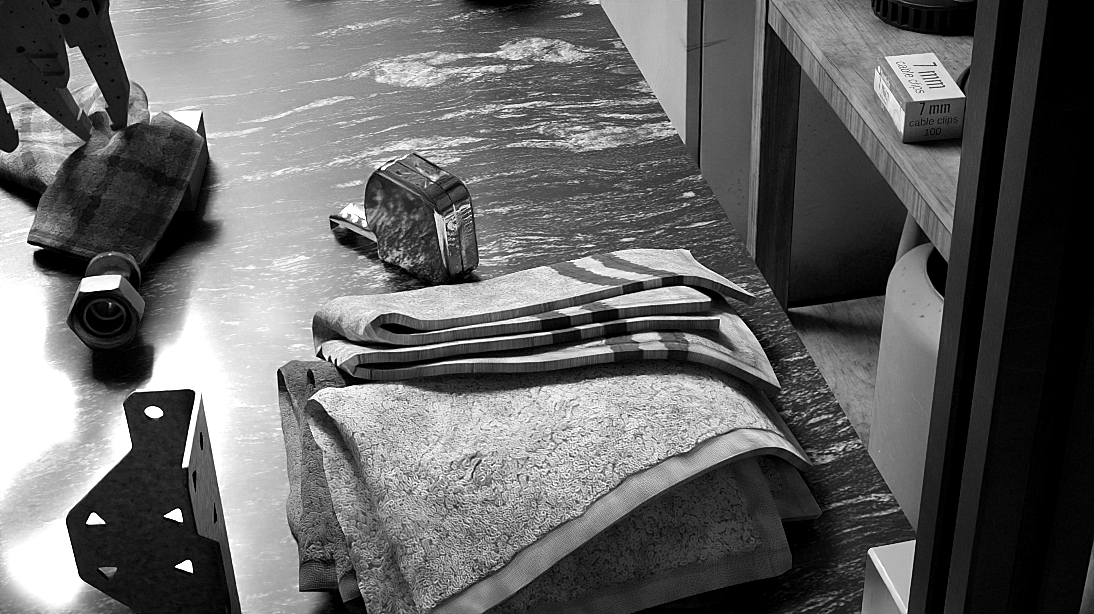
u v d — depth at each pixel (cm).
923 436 173.4
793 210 205.6
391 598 63.0
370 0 110.4
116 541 58.6
